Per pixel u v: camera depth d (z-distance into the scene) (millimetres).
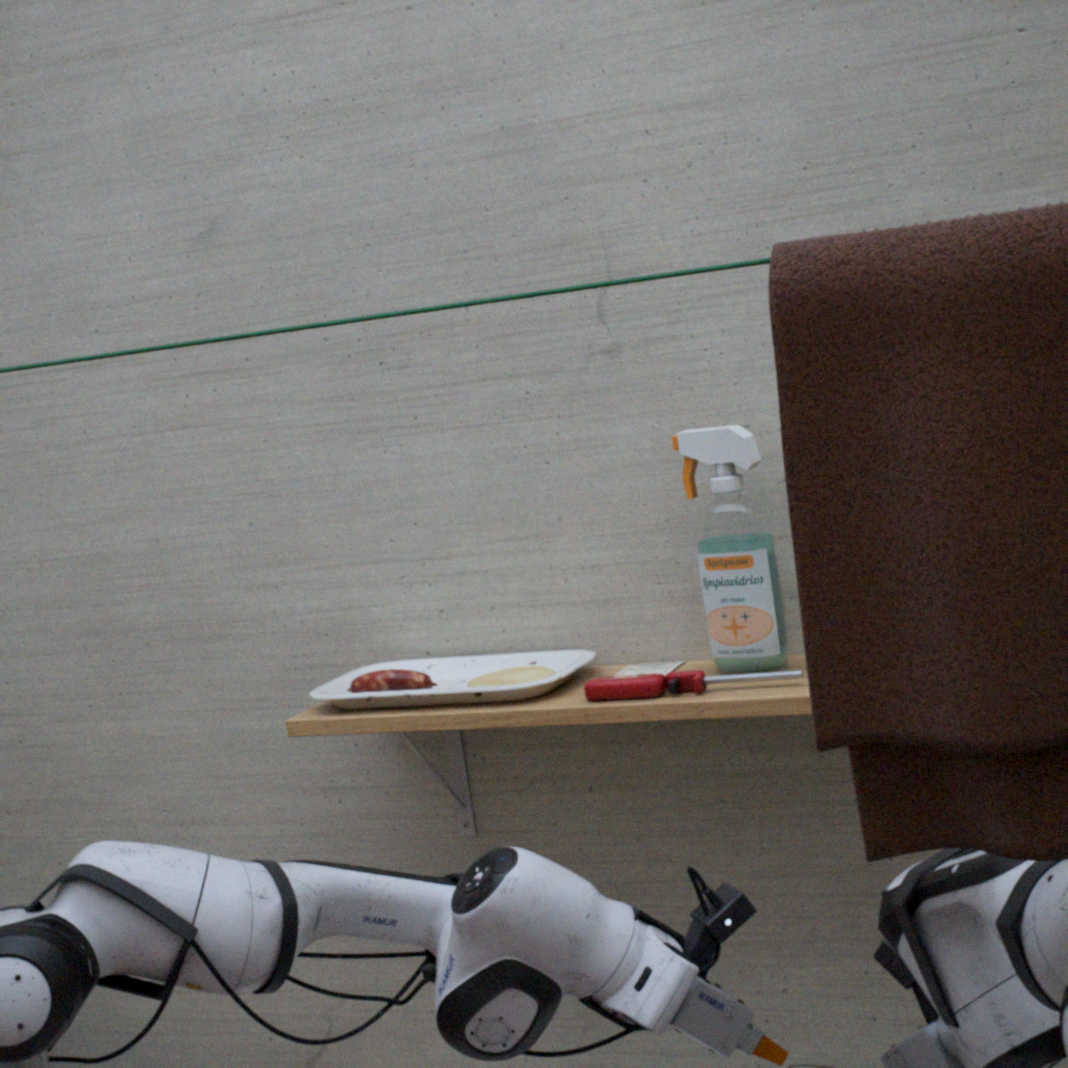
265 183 2422
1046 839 1214
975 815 1246
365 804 2519
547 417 2326
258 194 2428
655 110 2209
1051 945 1350
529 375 2326
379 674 2316
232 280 2464
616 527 2315
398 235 2362
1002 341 1154
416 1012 2542
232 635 2555
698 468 2261
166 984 1666
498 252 2314
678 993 1659
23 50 2529
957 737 1202
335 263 2402
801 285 1195
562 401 2314
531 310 2310
